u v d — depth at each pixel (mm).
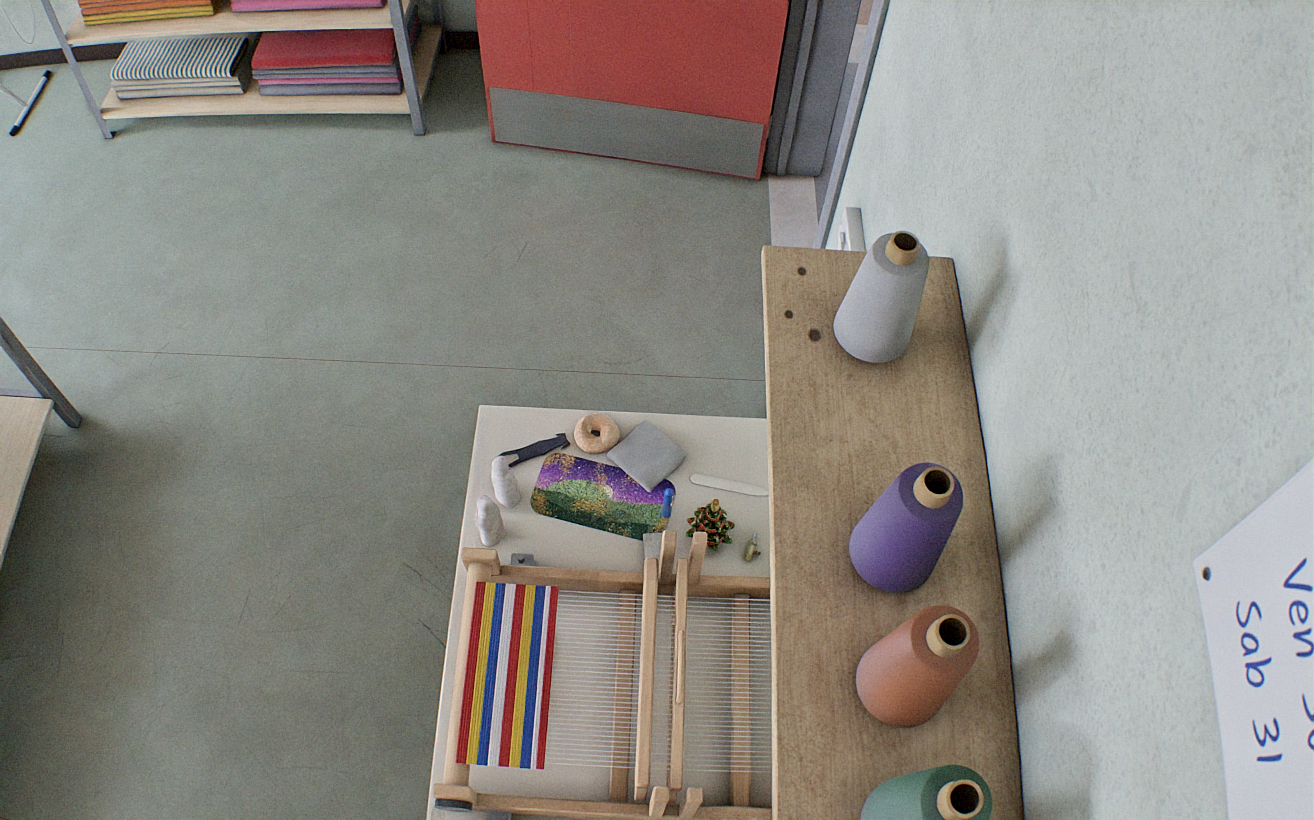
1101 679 712
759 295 3037
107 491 2617
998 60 1011
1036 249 905
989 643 915
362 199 3217
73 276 3031
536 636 1557
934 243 1257
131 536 2547
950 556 964
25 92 3554
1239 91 544
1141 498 676
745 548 1788
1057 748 777
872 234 1623
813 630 921
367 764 2257
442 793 1408
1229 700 519
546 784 1554
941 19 1226
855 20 2771
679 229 3171
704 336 2949
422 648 2421
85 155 3340
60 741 2224
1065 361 830
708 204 3233
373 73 3233
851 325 1048
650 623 1492
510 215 3188
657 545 1769
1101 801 680
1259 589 504
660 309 2998
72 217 3173
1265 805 457
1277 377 509
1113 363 735
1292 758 441
